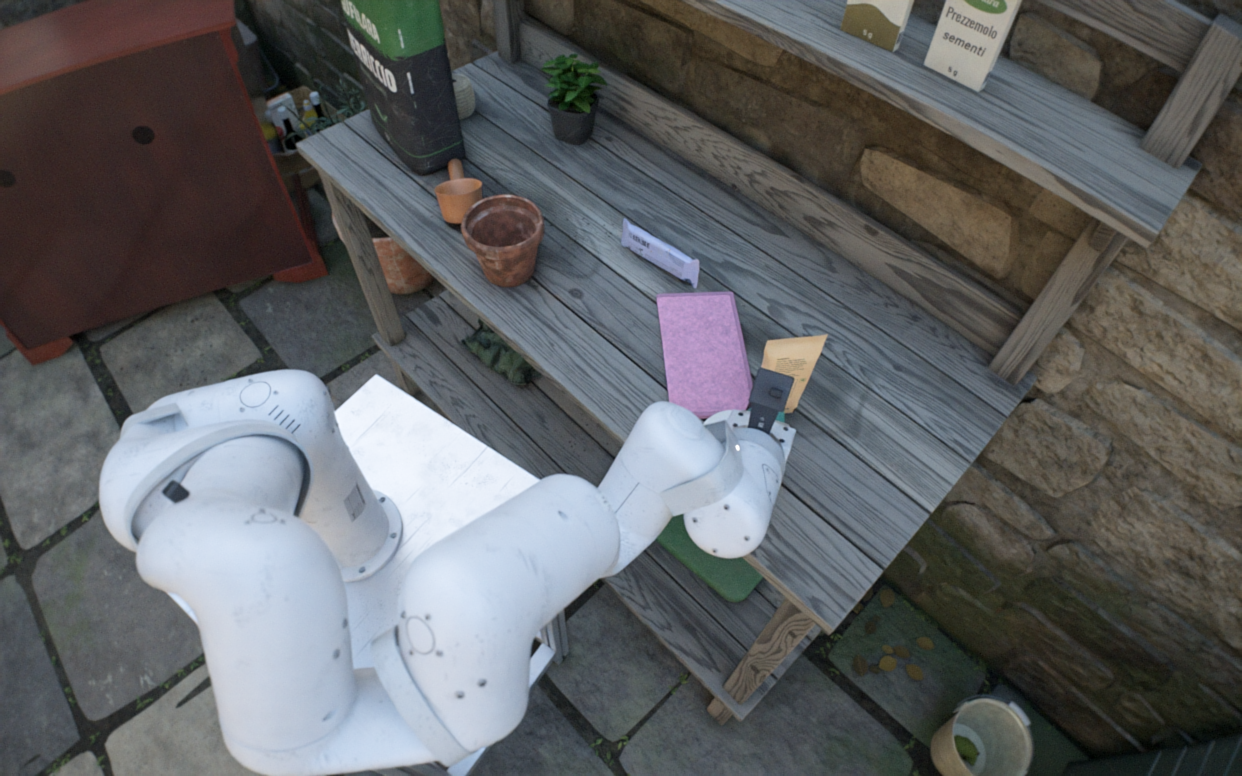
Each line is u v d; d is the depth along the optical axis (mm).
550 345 1059
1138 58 714
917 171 1017
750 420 696
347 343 2144
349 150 1341
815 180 1189
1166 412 919
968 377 1032
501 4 1431
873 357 1052
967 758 1429
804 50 814
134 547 507
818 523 891
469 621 387
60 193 1722
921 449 958
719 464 588
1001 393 1016
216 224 2004
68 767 1412
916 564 1574
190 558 347
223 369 2080
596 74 1279
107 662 1559
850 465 942
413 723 405
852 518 896
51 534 1748
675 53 1241
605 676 1580
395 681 406
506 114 1414
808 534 882
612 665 1595
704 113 1293
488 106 1431
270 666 361
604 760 1476
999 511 1280
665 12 1209
